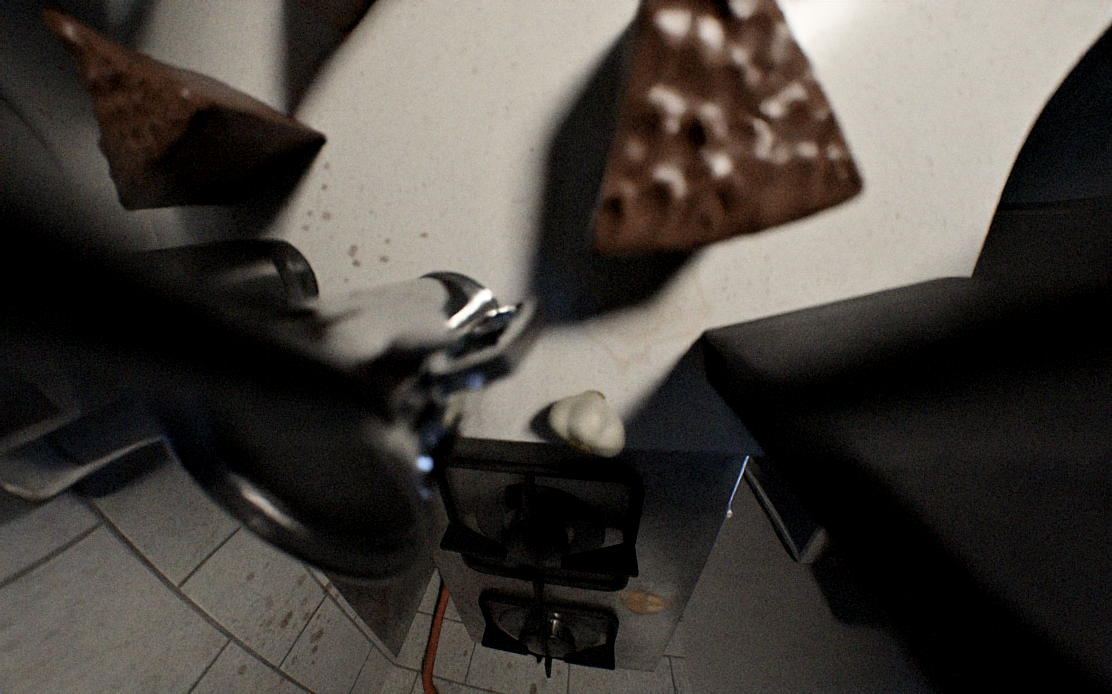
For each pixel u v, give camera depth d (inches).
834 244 4.97
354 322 2.94
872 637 17.80
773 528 27.73
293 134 5.03
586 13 4.19
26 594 4.85
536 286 6.33
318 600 13.68
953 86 3.54
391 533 3.48
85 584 5.55
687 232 3.23
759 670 17.58
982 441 2.03
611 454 6.31
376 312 3.33
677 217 3.16
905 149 4.10
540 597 12.14
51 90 4.91
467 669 18.94
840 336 4.20
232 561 9.83
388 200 6.05
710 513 10.20
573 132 5.00
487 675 18.60
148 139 3.59
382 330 3.12
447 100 5.07
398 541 3.44
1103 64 20.28
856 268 5.06
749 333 5.25
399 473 2.19
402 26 4.61
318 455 3.10
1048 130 22.33
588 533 11.70
